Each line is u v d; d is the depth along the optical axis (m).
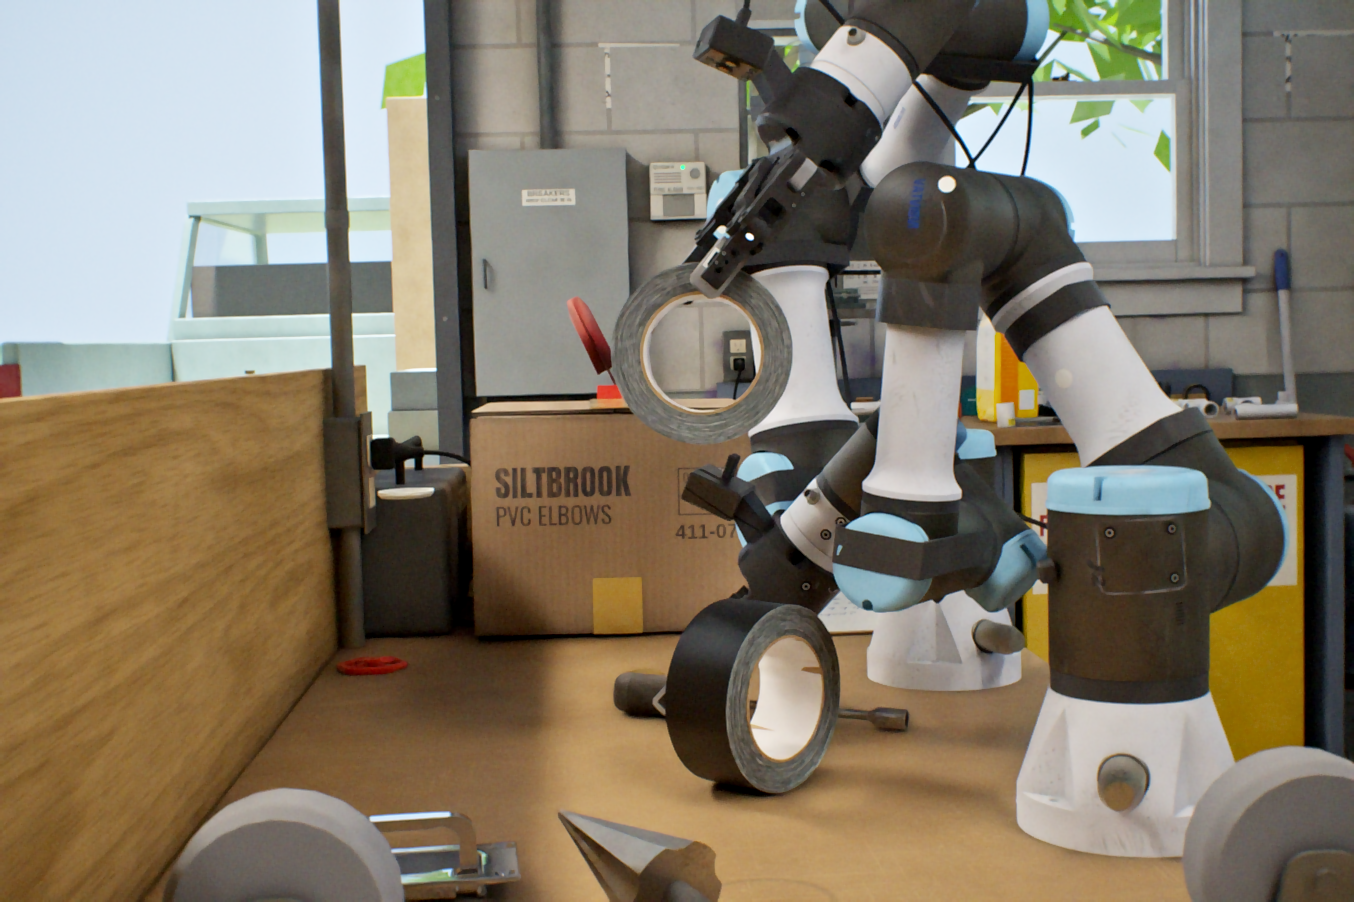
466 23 3.821
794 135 1.088
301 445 1.431
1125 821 0.899
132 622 0.884
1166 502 0.905
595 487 1.601
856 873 0.886
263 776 1.120
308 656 1.434
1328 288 3.986
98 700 0.819
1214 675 3.389
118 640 0.857
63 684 0.765
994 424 3.432
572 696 1.347
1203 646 0.925
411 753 1.173
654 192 3.835
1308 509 3.484
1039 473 3.340
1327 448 3.386
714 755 1.019
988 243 1.020
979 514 1.103
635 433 1.600
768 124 1.096
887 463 1.042
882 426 1.047
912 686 1.337
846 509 1.169
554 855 0.931
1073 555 0.925
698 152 3.873
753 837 0.954
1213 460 1.023
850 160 1.093
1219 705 3.394
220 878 0.523
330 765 1.145
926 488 1.031
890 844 0.934
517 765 1.132
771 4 3.862
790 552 1.181
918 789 1.045
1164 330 3.967
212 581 1.075
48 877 0.736
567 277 3.777
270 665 1.262
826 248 1.350
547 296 3.777
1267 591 3.385
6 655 0.692
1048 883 0.861
